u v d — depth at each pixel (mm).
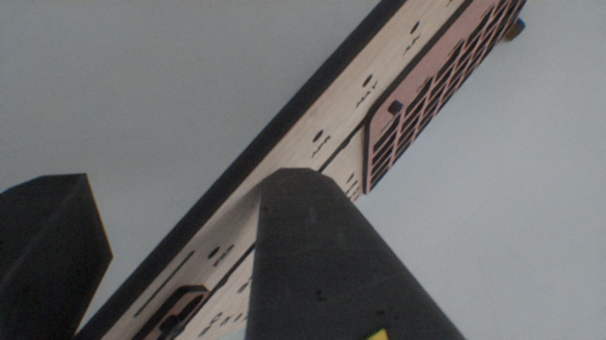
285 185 93
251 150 89
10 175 249
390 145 187
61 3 260
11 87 254
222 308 150
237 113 258
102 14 260
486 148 261
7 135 251
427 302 66
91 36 259
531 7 272
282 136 89
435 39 128
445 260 254
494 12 177
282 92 260
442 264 253
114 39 259
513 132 263
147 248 248
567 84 268
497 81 266
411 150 259
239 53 261
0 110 252
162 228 249
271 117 258
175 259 86
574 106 266
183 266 92
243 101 258
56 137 252
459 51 170
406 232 254
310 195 90
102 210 249
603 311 254
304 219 83
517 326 251
